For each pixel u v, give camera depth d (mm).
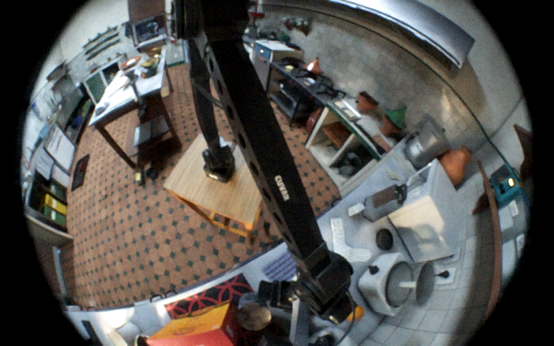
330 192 1673
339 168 1764
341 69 1571
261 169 114
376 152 1085
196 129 1790
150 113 1554
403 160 891
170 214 1192
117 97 754
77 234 577
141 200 1164
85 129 1304
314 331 311
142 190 1219
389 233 524
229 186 557
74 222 614
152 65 900
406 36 588
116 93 793
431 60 631
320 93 1463
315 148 1869
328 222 548
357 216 583
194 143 627
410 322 206
